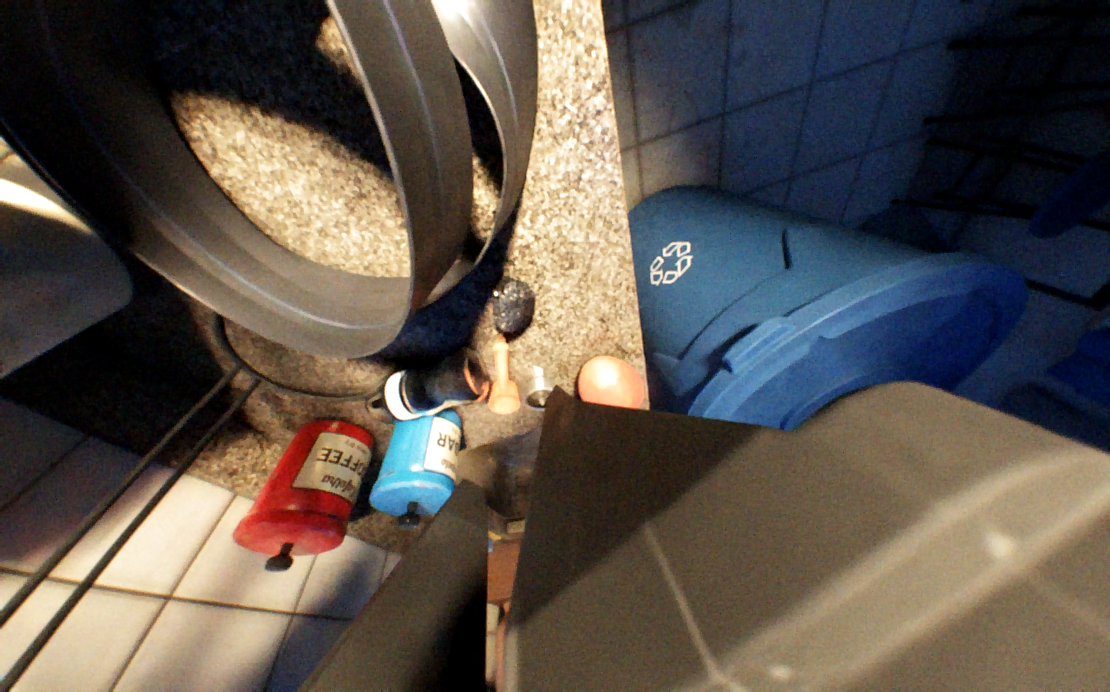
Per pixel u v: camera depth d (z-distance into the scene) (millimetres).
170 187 178
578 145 220
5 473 199
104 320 251
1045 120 1062
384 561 508
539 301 306
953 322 476
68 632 203
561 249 272
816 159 1101
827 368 509
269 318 196
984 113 914
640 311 896
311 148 198
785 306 487
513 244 263
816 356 481
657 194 1069
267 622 325
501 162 220
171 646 250
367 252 249
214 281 189
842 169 1140
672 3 777
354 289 230
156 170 172
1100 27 878
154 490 275
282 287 212
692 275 706
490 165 220
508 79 160
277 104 180
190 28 153
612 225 264
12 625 182
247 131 186
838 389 535
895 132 1072
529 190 236
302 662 343
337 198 219
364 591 453
